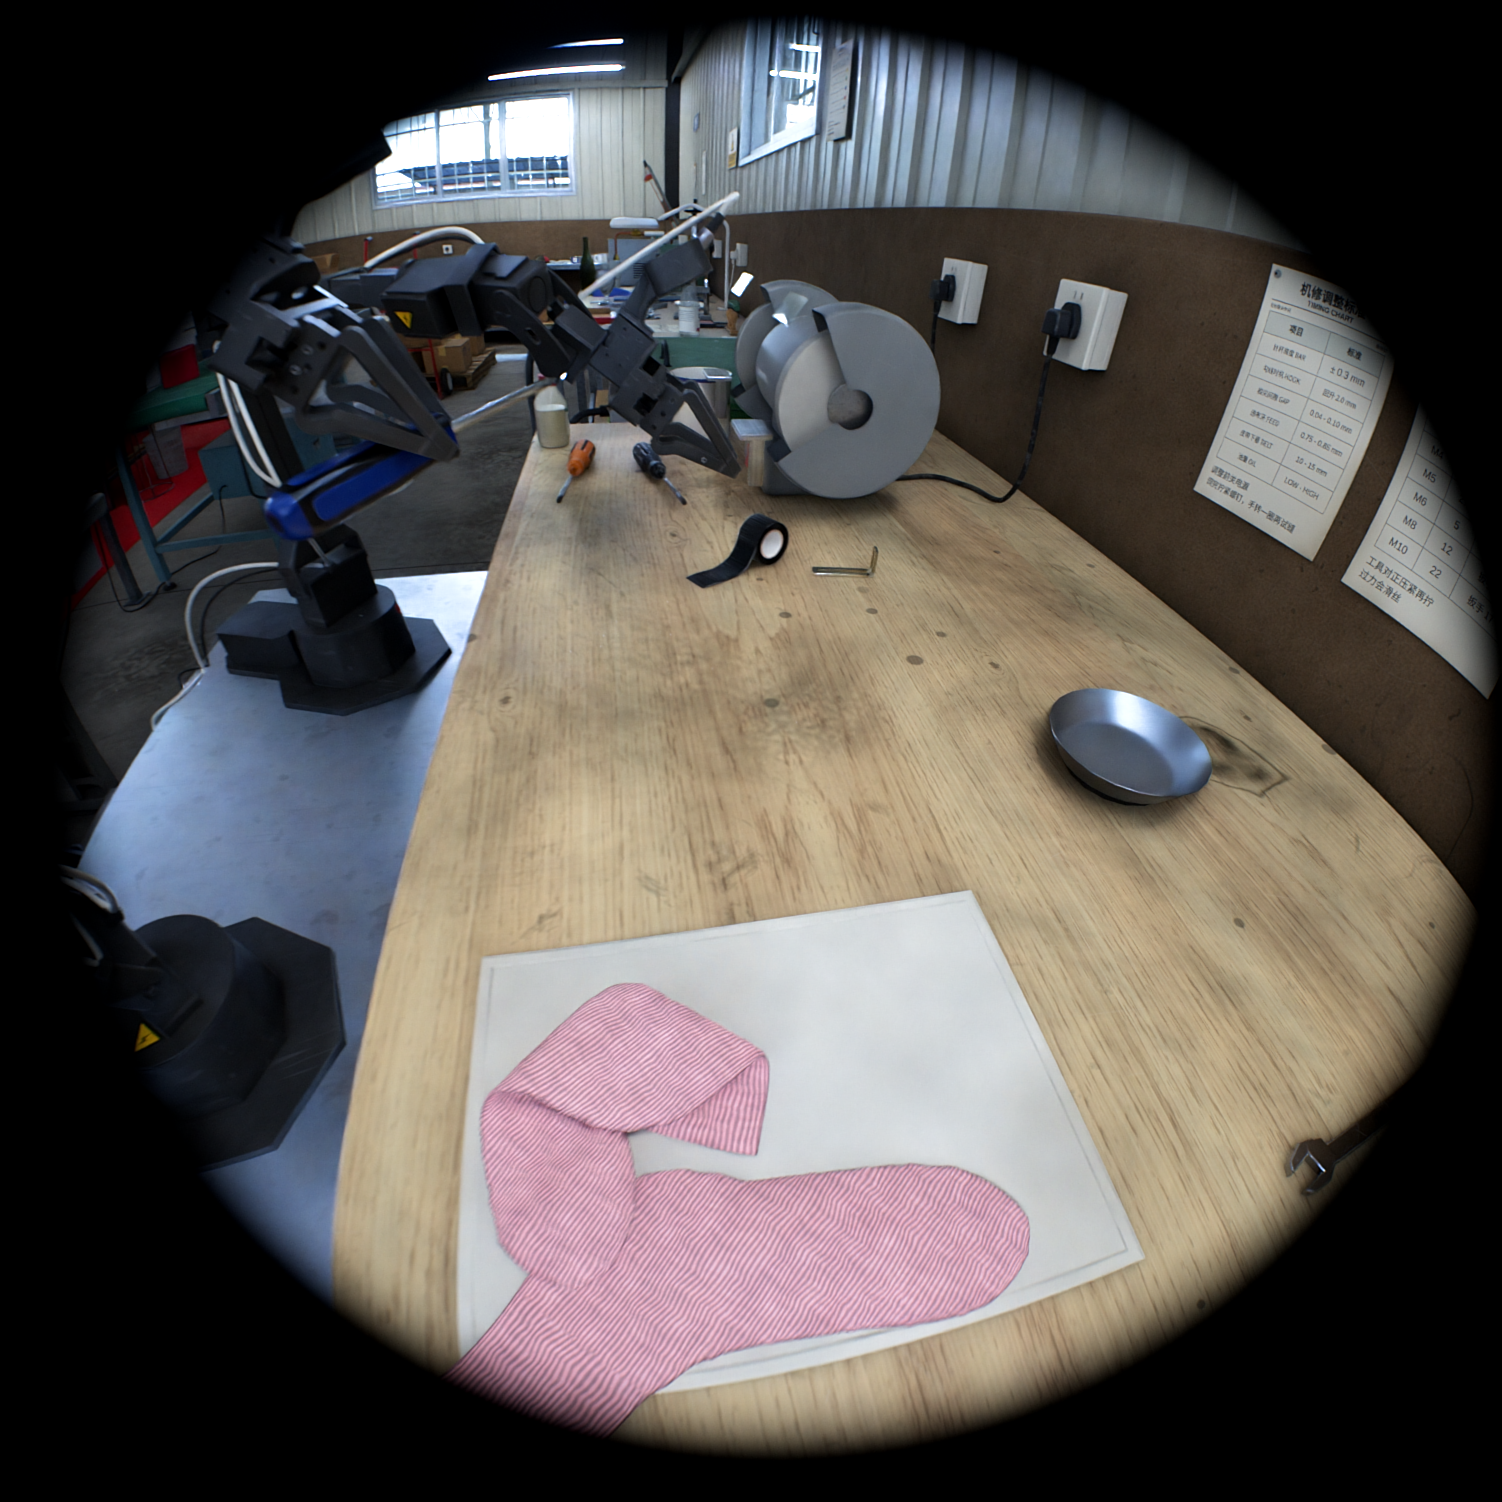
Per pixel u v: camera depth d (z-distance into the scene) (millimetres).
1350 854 368
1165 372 576
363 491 300
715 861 342
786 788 387
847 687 471
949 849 358
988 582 619
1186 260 520
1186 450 569
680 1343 180
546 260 5907
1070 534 734
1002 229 794
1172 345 561
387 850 555
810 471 650
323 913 500
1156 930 322
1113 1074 263
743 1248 203
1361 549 414
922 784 397
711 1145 232
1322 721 465
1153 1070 265
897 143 1323
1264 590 507
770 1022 274
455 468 3238
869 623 544
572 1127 233
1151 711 432
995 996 289
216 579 2257
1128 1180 229
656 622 524
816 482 659
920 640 528
